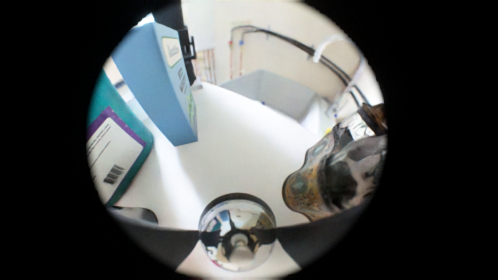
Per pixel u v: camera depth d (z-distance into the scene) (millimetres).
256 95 870
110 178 55
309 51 405
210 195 95
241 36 586
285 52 511
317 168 56
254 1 306
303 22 287
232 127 155
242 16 437
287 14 296
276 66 635
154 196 84
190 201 88
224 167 116
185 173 108
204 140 138
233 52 748
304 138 147
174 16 69
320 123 321
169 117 87
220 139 140
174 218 73
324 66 406
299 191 68
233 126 156
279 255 52
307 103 622
